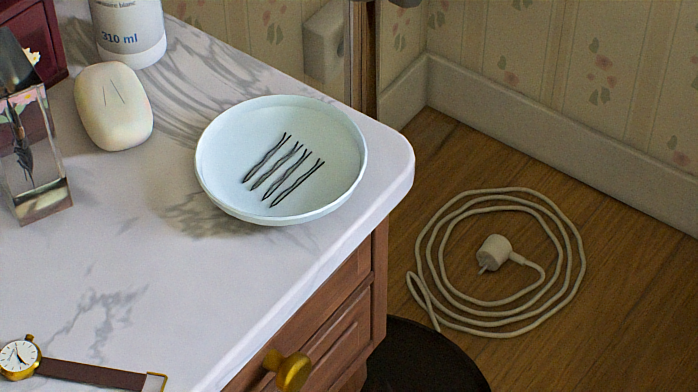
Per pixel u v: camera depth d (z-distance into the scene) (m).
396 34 1.817
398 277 1.759
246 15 1.477
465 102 1.922
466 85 1.898
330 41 1.587
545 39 1.761
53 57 0.899
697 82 1.645
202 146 0.851
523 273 1.763
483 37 1.832
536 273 1.763
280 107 0.881
